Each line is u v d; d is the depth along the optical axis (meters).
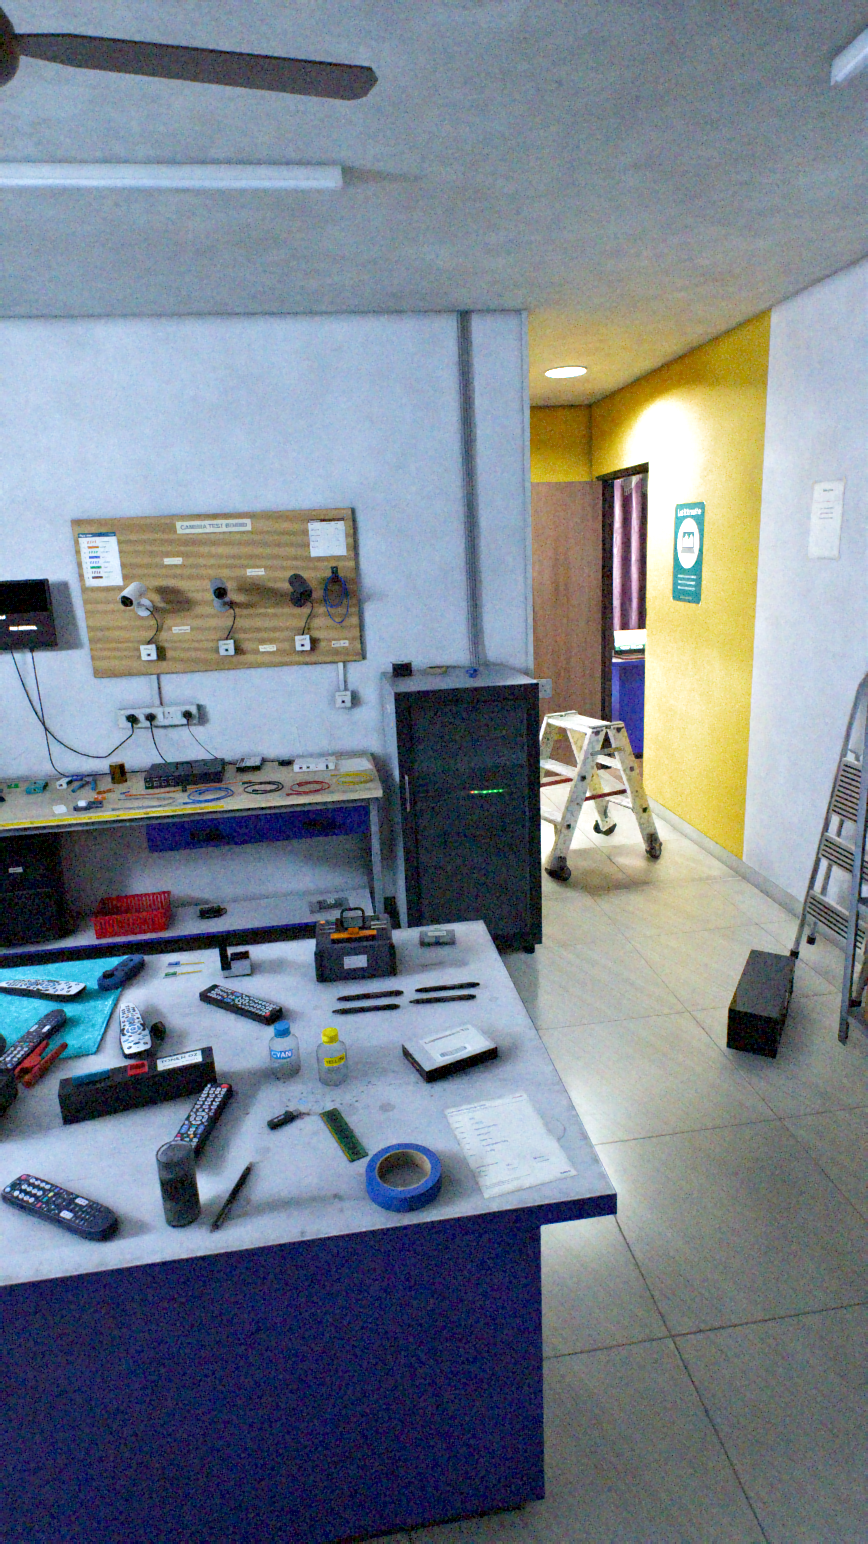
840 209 2.491
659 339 3.989
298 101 1.756
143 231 2.397
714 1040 2.841
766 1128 2.408
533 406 5.700
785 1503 1.473
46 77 1.626
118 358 3.228
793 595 3.539
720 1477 1.519
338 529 3.481
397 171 2.100
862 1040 2.800
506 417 3.483
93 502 3.341
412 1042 1.539
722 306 3.474
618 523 8.651
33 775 3.570
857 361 3.021
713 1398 1.659
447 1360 1.338
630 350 4.188
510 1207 1.176
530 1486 1.432
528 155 2.049
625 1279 1.937
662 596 4.849
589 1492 1.506
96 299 2.981
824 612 3.336
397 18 1.500
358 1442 1.354
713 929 3.651
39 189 2.101
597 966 3.377
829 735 3.370
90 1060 1.578
